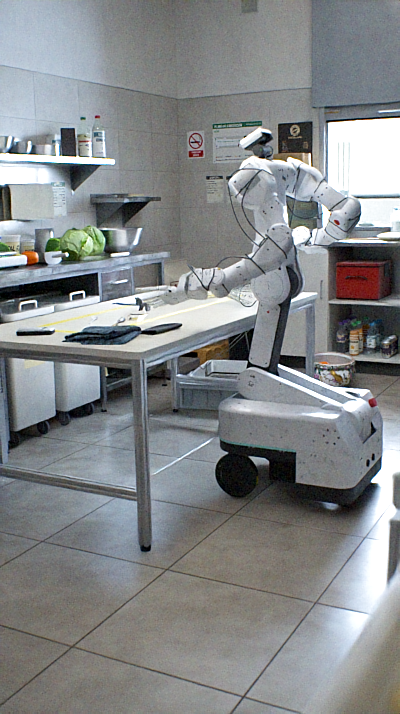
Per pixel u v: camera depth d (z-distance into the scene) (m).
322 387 3.330
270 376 3.264
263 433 3.137
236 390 4.567
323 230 3.523
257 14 5.864
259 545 2.815
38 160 4.449
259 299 3.204
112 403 4.829
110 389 4.667
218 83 6.105
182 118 6.312
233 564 2.674
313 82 5.696
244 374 3.310
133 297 4.096
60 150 4.682
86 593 2.496
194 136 6.288
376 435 3.306
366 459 3.183
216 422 4.371
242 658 2.122
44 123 4.905
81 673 2.070
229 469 3.257
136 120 5.812
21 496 3.333
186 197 6.421
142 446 2.705
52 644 2.209
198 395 4.658
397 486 1.038
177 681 2.027
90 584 2.555
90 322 3.254
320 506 3.156
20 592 2.510
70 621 2.330
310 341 4.126
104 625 2.305
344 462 3.012
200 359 5.833
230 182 3.003
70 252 4.361
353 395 3.349
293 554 2.738
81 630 2.279
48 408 4.150
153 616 2.349
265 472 3.562
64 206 5.135
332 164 5.913
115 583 2.558
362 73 5.524
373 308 5.848
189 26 6.131
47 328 3.013
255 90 5.978
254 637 2.224
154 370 5.098
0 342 2.906
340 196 3.331
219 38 6.035
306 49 5.742
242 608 2.384
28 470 2.999
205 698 1.954
